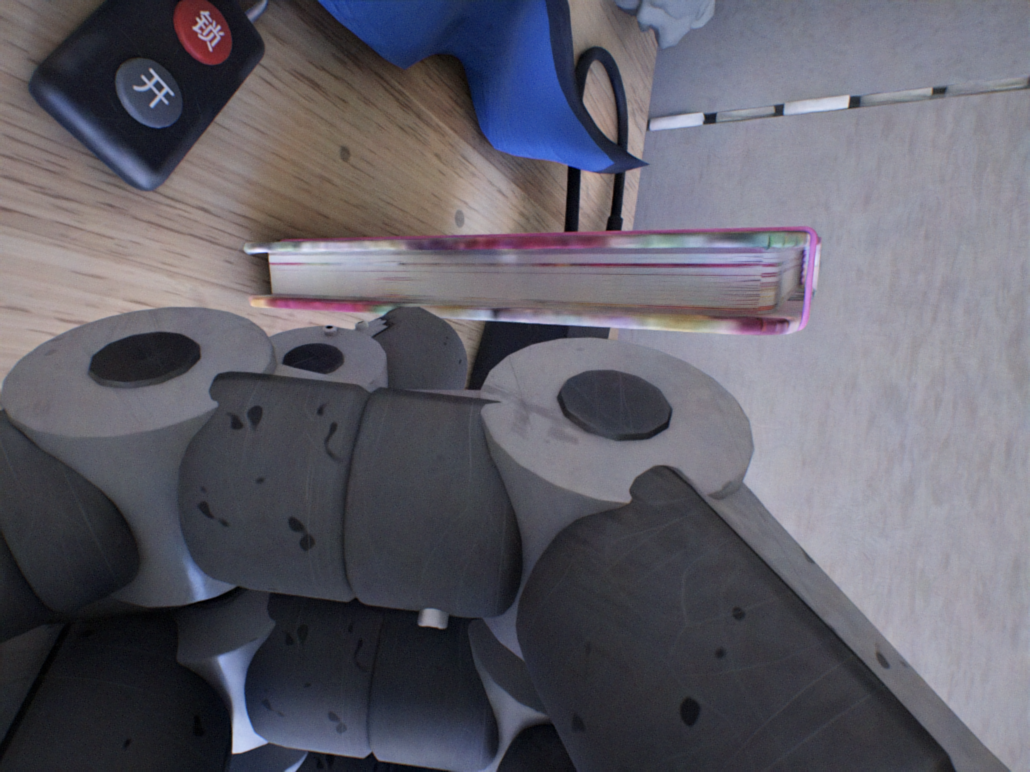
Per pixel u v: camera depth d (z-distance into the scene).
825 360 0.521
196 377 0.051
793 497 0.521
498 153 0.298
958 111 0.492
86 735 0.052
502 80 0.261
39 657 0.055
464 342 0.289
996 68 0.483
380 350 0.109
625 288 0.124
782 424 0.532
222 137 0.169
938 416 0.477
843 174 0.529
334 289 0.165
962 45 0.496
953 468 0.469
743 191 0.570
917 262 0.495
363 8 0.183
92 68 0.129
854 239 0.520
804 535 0.514
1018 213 0.466
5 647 0.056
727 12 0.596
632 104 0.459
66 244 0.138
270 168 0.184
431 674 0.063
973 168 0.483
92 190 0.142
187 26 0.144
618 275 0.124
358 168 0.216
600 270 0.126
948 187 0.490
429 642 0.064
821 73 0.547
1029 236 0.461
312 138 0.197
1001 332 0.463
